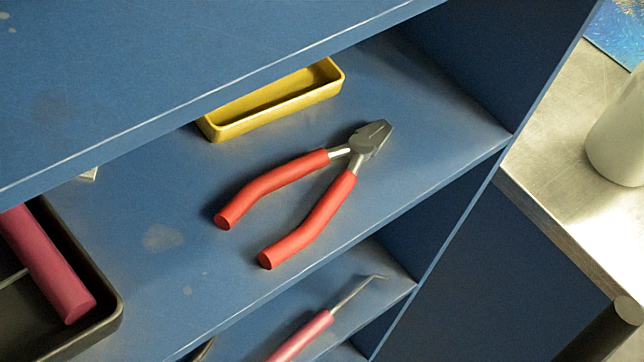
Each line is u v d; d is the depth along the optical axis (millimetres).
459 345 1261
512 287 1119
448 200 850
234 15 375
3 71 326
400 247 944
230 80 351
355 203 662
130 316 561
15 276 539
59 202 599
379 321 1041
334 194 644
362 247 960
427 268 924
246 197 622
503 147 754
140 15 361
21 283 551
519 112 731
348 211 655
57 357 513
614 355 1976
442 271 1216
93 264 548
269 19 378
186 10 369
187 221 615
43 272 536
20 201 308
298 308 894
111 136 320
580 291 1029
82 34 347
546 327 1102
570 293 1043
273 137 681
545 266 1056
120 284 573
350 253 951
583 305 1035
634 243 999
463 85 767
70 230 559
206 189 636
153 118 330
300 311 893
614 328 736
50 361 510
